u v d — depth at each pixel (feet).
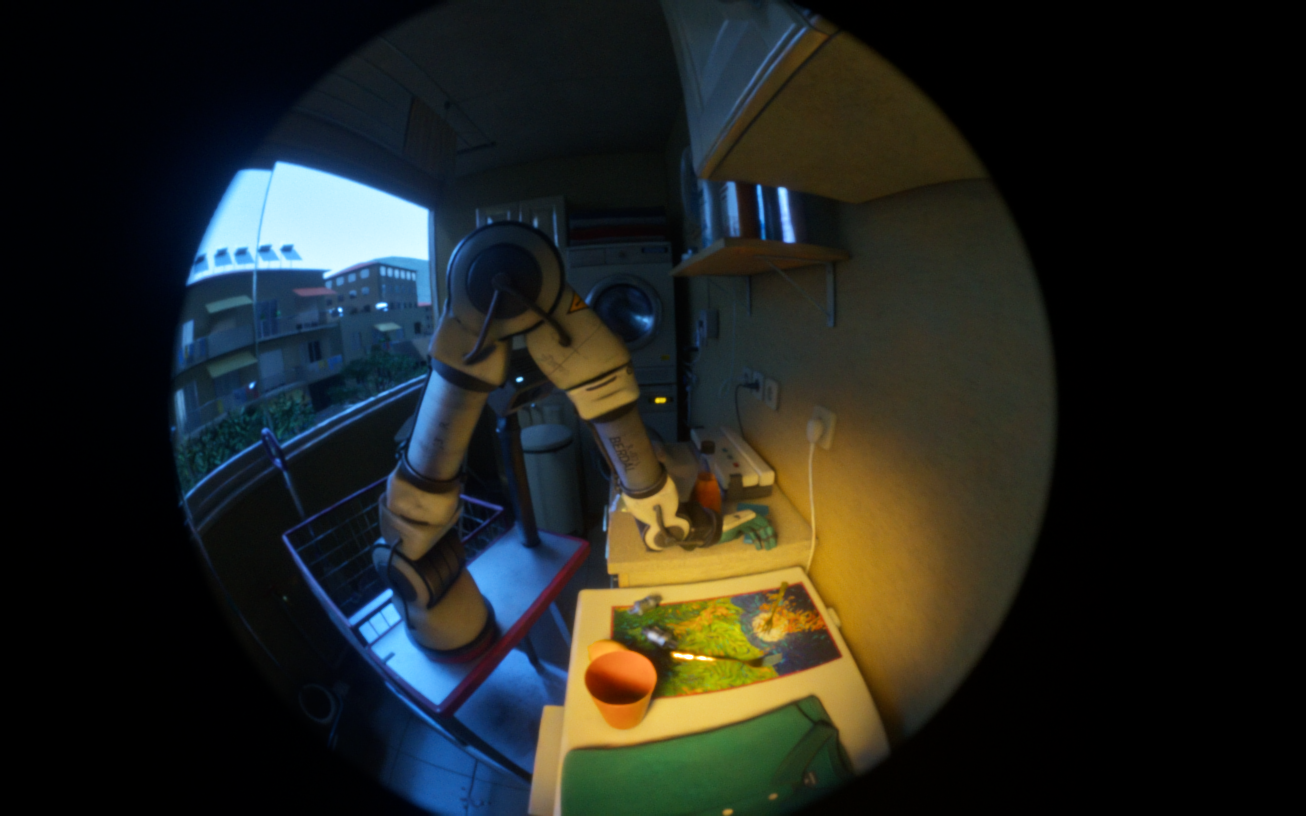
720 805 0.561
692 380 6.225
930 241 0.920
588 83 3.918
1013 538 0.468
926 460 1.141
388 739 2.052
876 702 0.975
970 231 0.632
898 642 1.048
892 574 1.282
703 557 2.167
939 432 1.054
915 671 0.795
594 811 0.596
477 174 7.183
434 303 8.136
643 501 1.395
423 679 1.235
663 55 3.079
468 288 0.861
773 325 2.905
